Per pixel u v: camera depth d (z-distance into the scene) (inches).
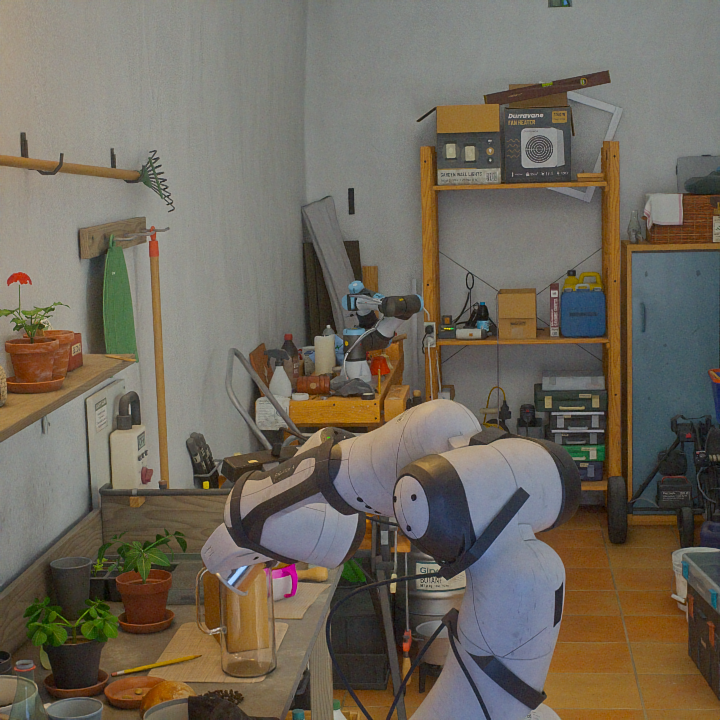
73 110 137.22
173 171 178.02
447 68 287.21
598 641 216.37
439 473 62.48
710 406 276.09
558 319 275.08
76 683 105.07
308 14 288.26
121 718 101.05
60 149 133.21
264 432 240.33
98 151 145.45
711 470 266.37
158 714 95.76
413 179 290.92
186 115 184.98
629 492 279.56
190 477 184.36
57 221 132.26
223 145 209.12
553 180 270.98
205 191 196.57
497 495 62.99
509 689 63.65
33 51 125.85
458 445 66.00
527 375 294.22
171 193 177.01
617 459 274.14
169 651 113.95
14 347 110.45
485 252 291.56
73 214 137.04
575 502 65.55
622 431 290.91
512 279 291.74
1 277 117.53
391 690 199.41
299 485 72.08
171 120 176.99
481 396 295.69
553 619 63.13
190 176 187.27
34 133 126.12
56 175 132.02
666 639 216.37
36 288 126.03
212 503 138.01
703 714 188.04
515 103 276.72
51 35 130.85
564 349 292.76
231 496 76.36
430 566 204.59
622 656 209.85
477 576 63.28
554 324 275.31
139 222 157.11
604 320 272.52
